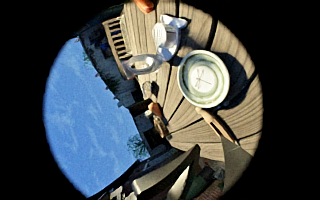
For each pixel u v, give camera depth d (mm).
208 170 833
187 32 51
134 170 2486
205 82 78
